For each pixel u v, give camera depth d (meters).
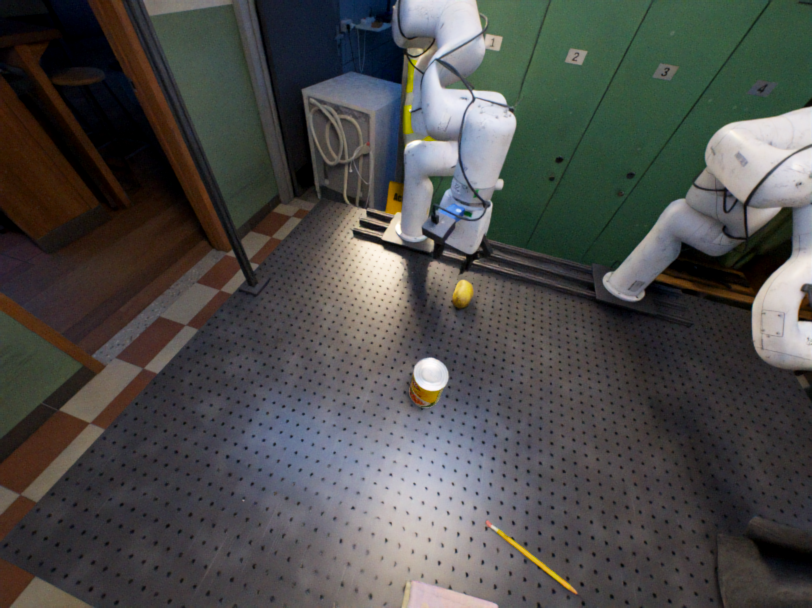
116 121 3.460
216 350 0.764
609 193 1.368
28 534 0.516
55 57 4.659
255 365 0.747
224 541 0.531
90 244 2.191
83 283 1.963
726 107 1.058
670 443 0.708
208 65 1.699
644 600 0.527
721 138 0.537
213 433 0.641
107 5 1.241
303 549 0.533
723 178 0.536
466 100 0.481
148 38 0.460
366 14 3.217
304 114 2.480
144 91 1.480
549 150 1.318
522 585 0.527
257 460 0.615
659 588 0.539
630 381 0.806
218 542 0.530
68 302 1.861
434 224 0.497
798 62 0.939
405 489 0.604
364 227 1.136
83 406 1.487
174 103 0.526
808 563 0.477
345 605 0.493
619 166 1.282
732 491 0.653
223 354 0.758
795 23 0.889
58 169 2.011
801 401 0.811
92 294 1.914
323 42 2.428
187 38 1.551
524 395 0.755
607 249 1.561
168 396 0.682
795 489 0.666
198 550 0.521
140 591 0.484
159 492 0.568
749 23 0.914
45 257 2.078
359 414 0.691
